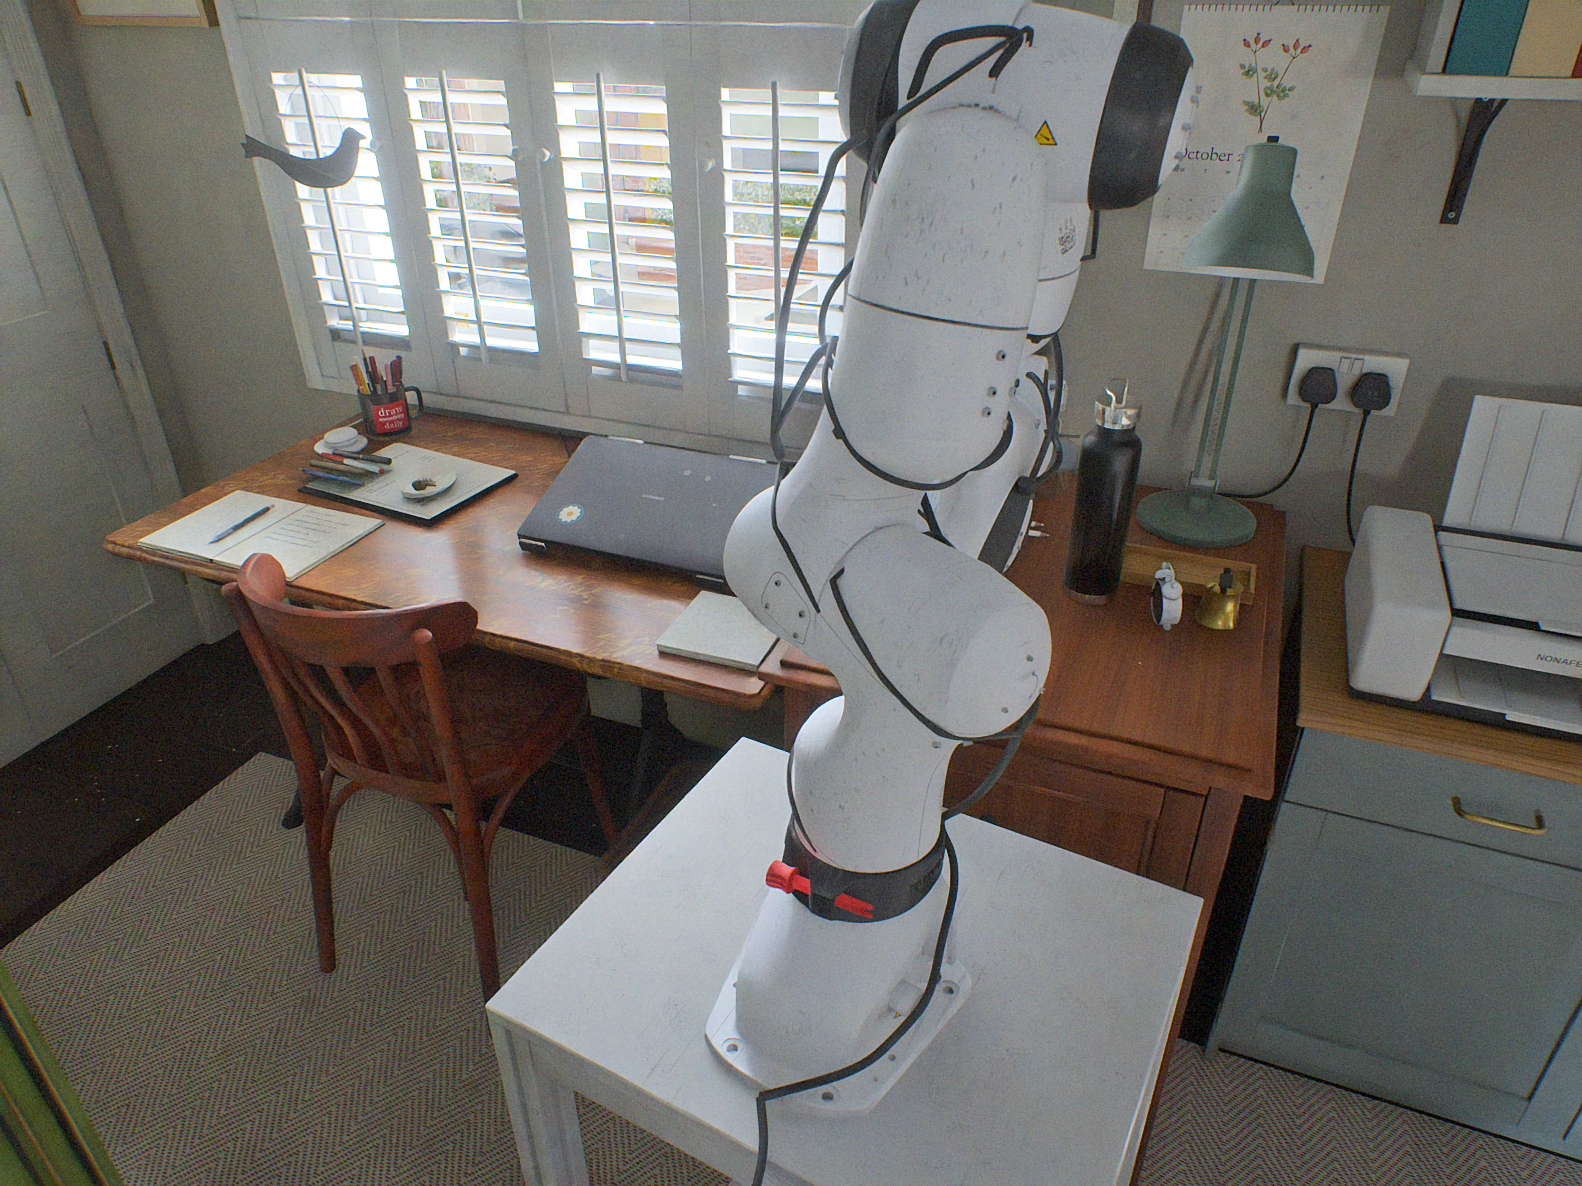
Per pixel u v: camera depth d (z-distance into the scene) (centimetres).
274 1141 164.5
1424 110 141.9
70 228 231.2
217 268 238.6
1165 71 60.9
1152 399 173.3
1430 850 140.0
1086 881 95.8
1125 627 138.8
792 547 70.2
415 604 161.1
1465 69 121.5
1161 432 175.3
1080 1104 77.3
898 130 64.9
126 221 242.5
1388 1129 164.4
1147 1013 83.9
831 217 176.2
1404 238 149.6
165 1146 164.0
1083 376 175.9
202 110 219.5
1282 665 177.5
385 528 182.6
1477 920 143.2
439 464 201.7
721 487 173.6
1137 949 89.2
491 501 191.3
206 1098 170.8
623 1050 81.5
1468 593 132.4
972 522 92.3
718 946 89.9
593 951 89.6
